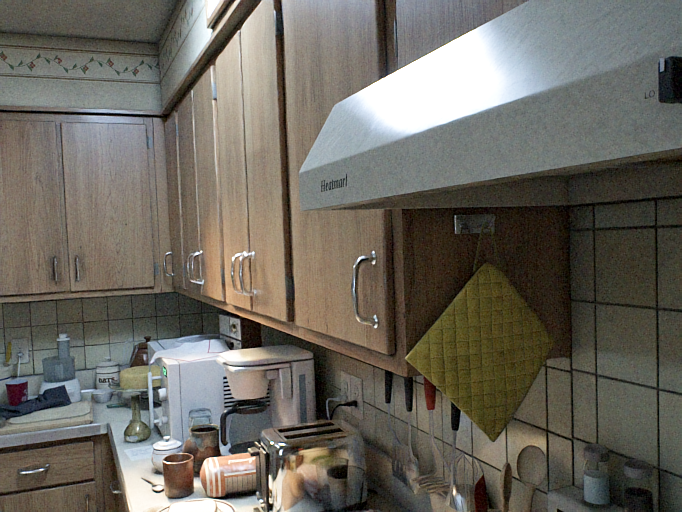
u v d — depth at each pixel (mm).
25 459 2378
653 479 900
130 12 2401
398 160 598
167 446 1888
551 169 415
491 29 538
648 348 896
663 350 873
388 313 946
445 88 560
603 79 370
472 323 920
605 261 958
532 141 428
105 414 2587
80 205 2692
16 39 2576
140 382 2583
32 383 2927
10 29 2534
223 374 2058
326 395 2042
